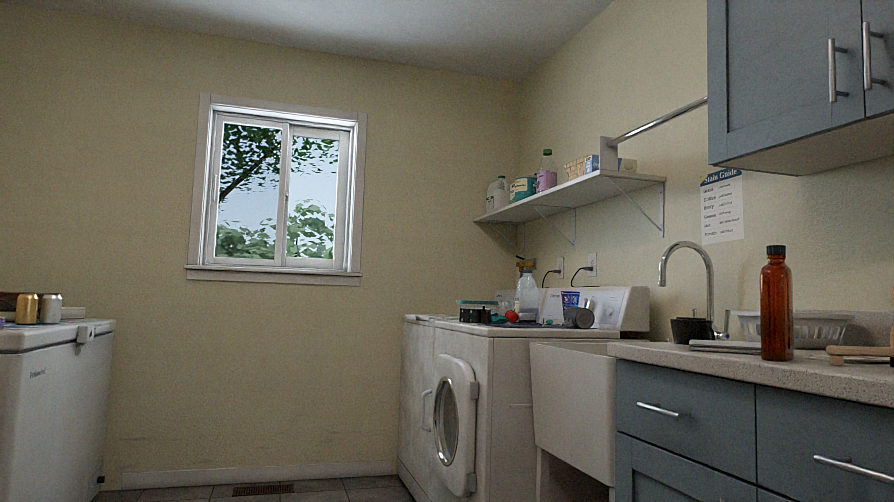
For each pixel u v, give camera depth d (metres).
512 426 1.959
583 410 1.600
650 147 2.334
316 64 3.305
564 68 3.105
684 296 2.089
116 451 2.860
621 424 1.393
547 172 2.798
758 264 1.776
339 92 3.331
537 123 3.398
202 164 3.068
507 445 1.949
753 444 1.012
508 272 3.553
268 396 3.088
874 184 1.442
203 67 3.123
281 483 3.029
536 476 1.909
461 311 2.455
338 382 3.201
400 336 3.324
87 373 2.444
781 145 1.359
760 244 1.773
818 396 0.897
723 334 1.806
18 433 1.803
